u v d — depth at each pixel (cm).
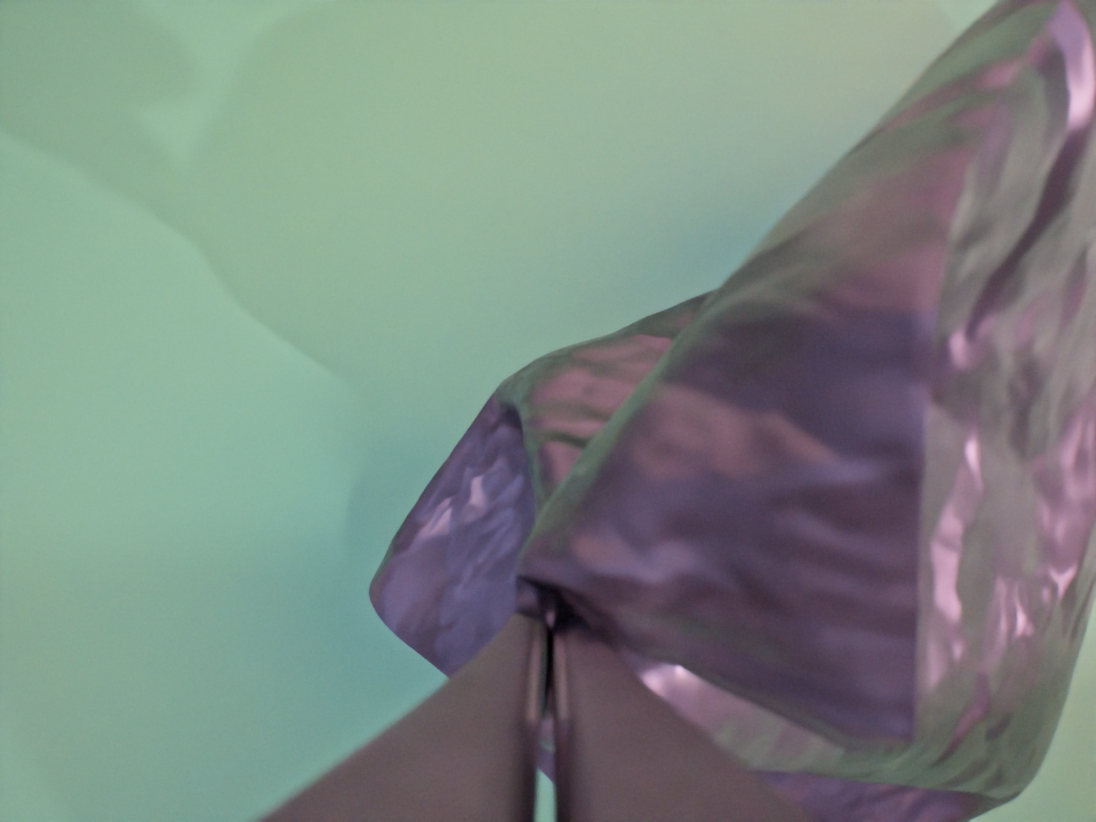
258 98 27.8
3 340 38.5
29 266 36.6
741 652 7.8
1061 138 7.6
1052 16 7.4
